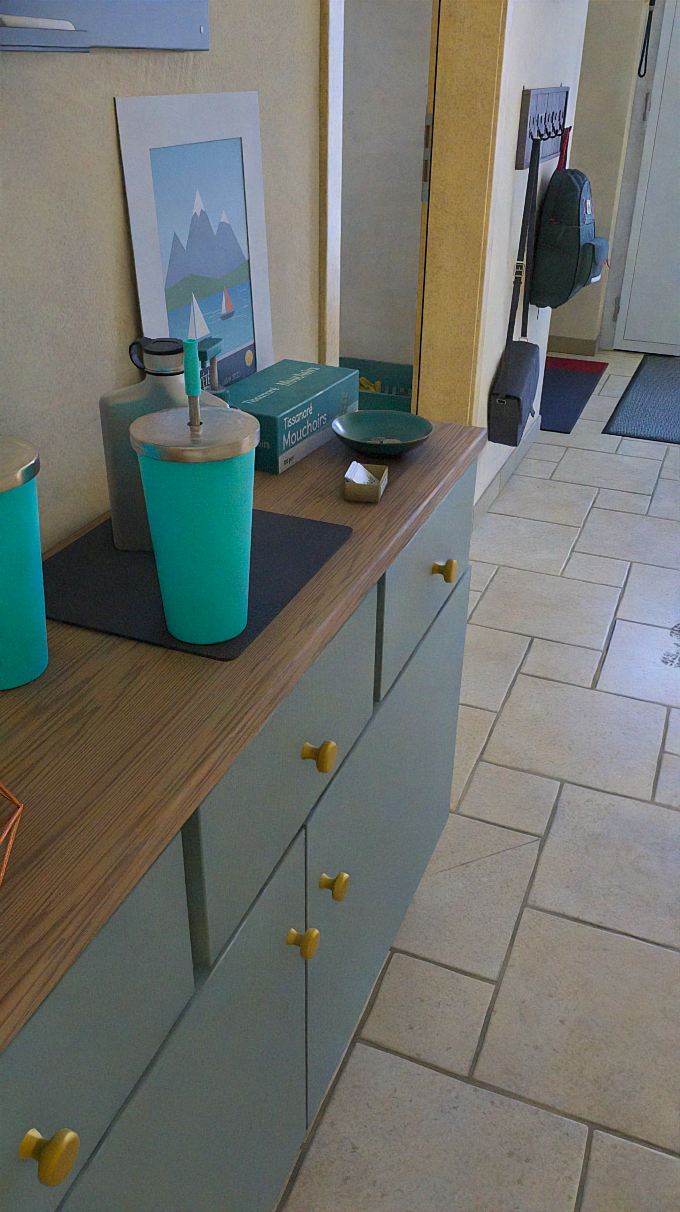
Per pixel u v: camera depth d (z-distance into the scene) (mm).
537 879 1682
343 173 3362
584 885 1671
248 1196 988
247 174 1223
